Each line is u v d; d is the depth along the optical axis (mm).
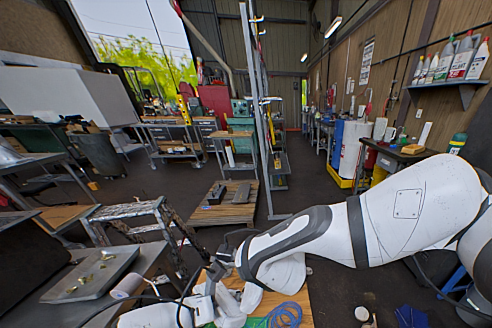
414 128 2310
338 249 247
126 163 4638
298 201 3037
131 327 342
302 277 399
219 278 458
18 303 568
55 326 513
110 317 536
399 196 196
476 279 171
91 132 3184
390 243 213
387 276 1759
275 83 9148
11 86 3615
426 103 2096
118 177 3821
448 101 1829
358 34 3545
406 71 2365
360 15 3751
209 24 7618
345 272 1792
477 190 171
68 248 2015
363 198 236
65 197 3029
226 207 2531
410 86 2038
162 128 4590
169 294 1562
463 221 181
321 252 262
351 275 1762
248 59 1520
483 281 159
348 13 4294
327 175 4120
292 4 7650
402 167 1852
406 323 1355
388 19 2630
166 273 859
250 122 4776
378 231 214
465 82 1454
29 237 594
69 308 557
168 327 388
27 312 544
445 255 1347
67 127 3164
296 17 7897
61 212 2021
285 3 7604
